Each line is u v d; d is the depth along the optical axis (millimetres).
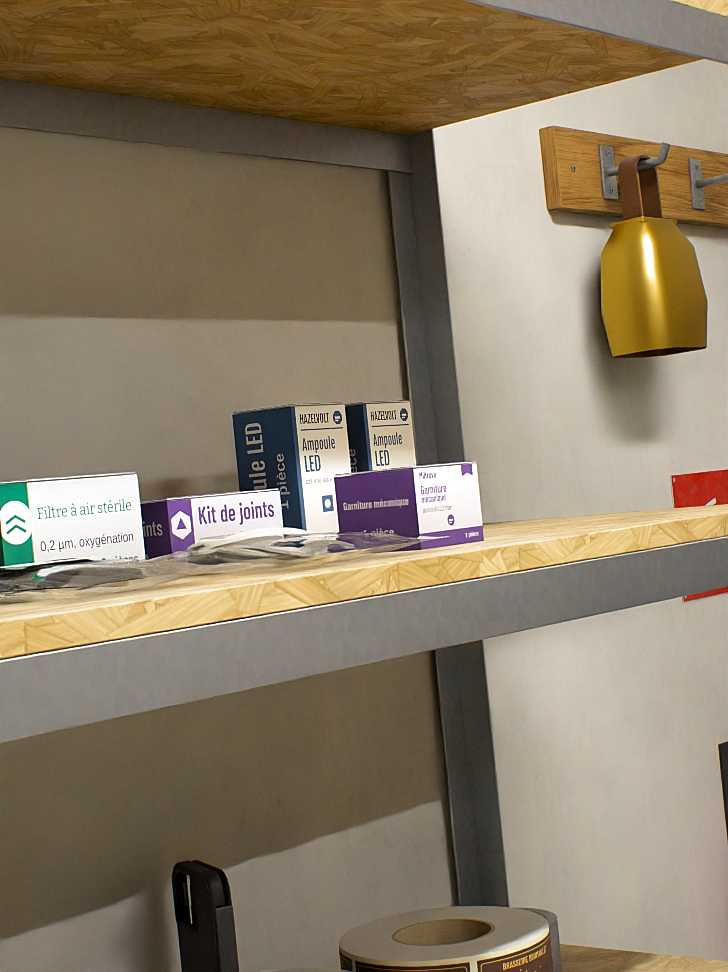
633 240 1958
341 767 1644
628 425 2067
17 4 1191
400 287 1746
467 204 1861
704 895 2114
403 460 1471
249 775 1552
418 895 1713
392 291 1755
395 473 1205
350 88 1536
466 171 1864
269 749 1573
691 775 2113
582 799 1936
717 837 2147
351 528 1232
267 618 963
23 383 1396
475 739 1760
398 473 1203
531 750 1872
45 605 931
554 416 1953
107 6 1216
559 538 1182
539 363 1939
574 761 1930
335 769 1637
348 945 1411
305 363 1649
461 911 1485
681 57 1542
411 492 1197
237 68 1426
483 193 1884
